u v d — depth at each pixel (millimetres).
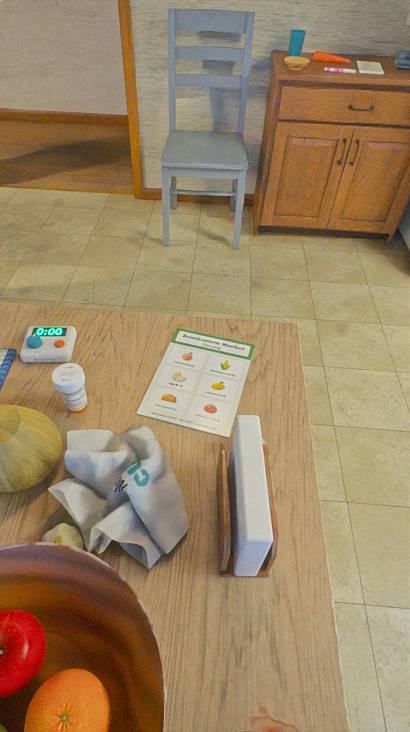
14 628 393
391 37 1992
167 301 2013
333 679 434
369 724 992
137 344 752
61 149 3177
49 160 3041
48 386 683
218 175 2038
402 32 1975
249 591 488
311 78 1783
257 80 2162
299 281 2146
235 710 416
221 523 488
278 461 602
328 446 1498
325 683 432
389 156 2008
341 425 1559
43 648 411
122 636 416
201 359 727
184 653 446
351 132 1941
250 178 2542
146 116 2328
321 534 534
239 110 2164
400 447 1502
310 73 1794
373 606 1159
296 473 590
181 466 593
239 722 410
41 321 786
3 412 529
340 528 1302
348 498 1368
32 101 3480
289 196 2192
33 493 560
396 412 1606
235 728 407
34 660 393
